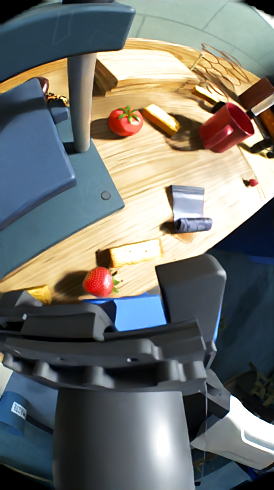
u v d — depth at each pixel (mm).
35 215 176
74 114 112
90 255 224
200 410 87
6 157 83
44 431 701
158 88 236
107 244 231
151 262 251
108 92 207
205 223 252
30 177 92
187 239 269
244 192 318
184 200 259
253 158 337
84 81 73
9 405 557
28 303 55
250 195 326
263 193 344
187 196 259
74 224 192
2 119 75
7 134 80
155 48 199
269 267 1667
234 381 660
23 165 89
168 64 200
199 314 52
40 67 142
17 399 698
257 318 1645
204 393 99
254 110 242
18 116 81
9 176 86
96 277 184
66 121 179
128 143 236
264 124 356
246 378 710
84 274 222
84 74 65
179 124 242
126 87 204
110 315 140
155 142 250
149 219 249
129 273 241
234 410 75
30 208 100
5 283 182
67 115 104
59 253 210
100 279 184
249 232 797
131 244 222
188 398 100
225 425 65
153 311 219
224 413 73
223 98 315
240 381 687
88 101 101
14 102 76
